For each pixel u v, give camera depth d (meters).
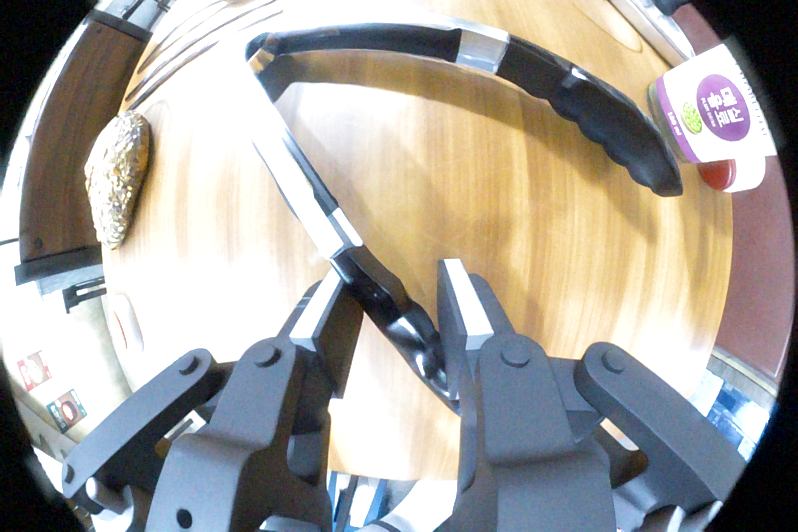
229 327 0.097
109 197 0.064
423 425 0.096
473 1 0.055
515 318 0.082
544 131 0.068
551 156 0.070
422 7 0.059
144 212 0.092
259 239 0.086
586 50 0.052
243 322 0.095
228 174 0.083
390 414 0.096
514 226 0.077
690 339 0.071
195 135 0.080
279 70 0.072
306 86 0.073
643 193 0.065
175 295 0.099
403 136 0.075
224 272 0.091
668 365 0.077
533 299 0.080
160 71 0.071
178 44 0.065
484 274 0.081
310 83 0.072
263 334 0.095
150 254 0.097
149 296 0.103
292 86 0.073
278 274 0.088
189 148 0.082
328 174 0.079
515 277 0.080
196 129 0.080
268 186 0.082
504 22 0.057
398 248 0.082
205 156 0.082
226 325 0.097
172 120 0.079
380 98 0.072
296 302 0.090
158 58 0.067
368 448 0.102
